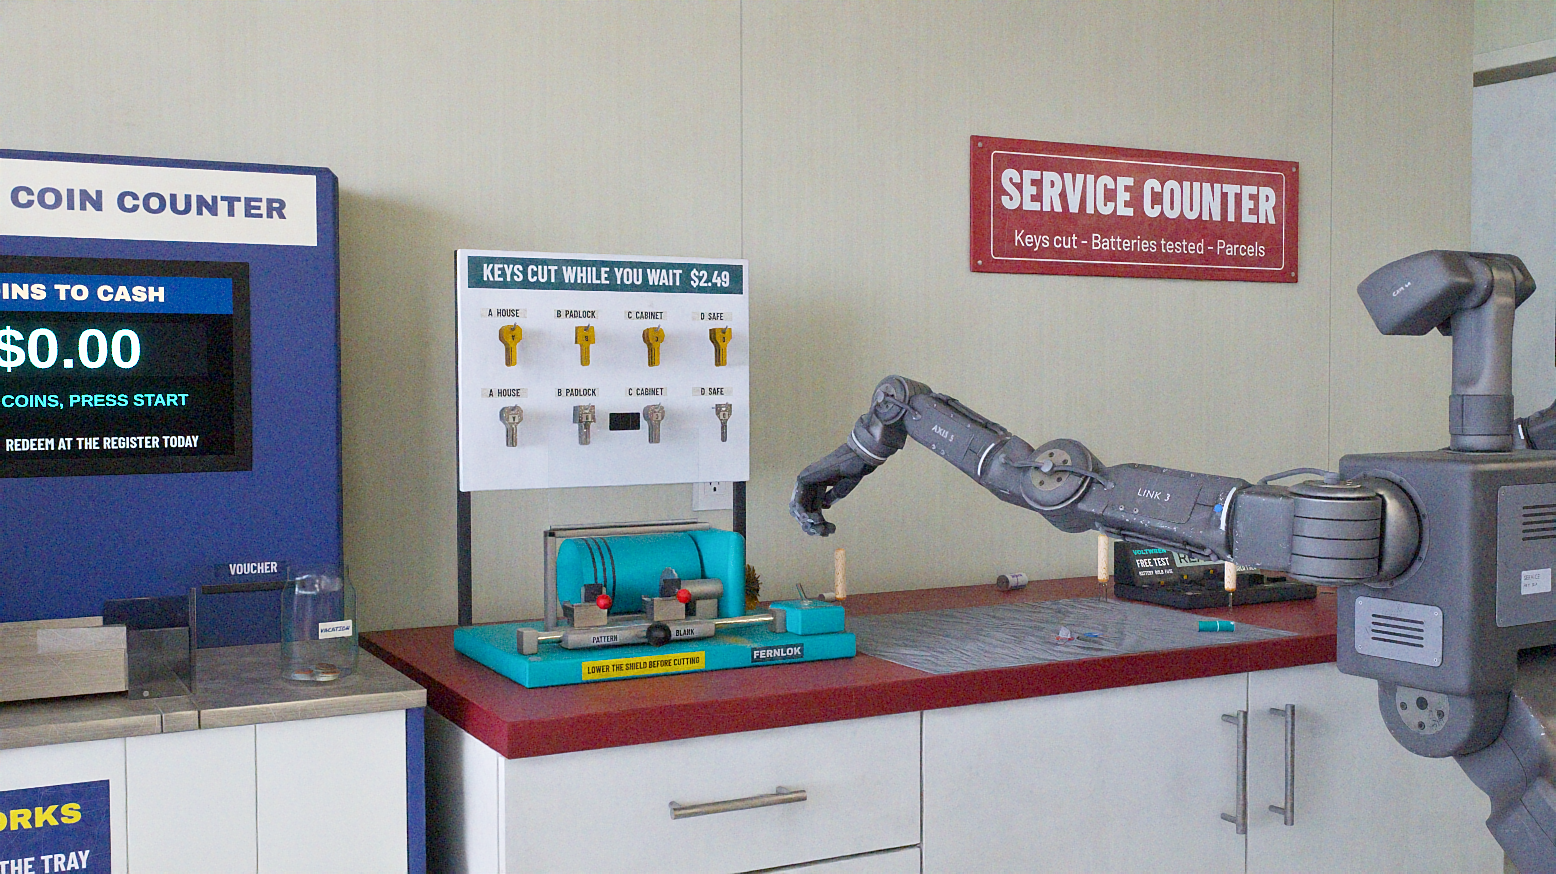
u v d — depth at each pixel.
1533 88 4.589
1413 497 1.637
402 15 2.146
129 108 1.992
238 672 1.743
